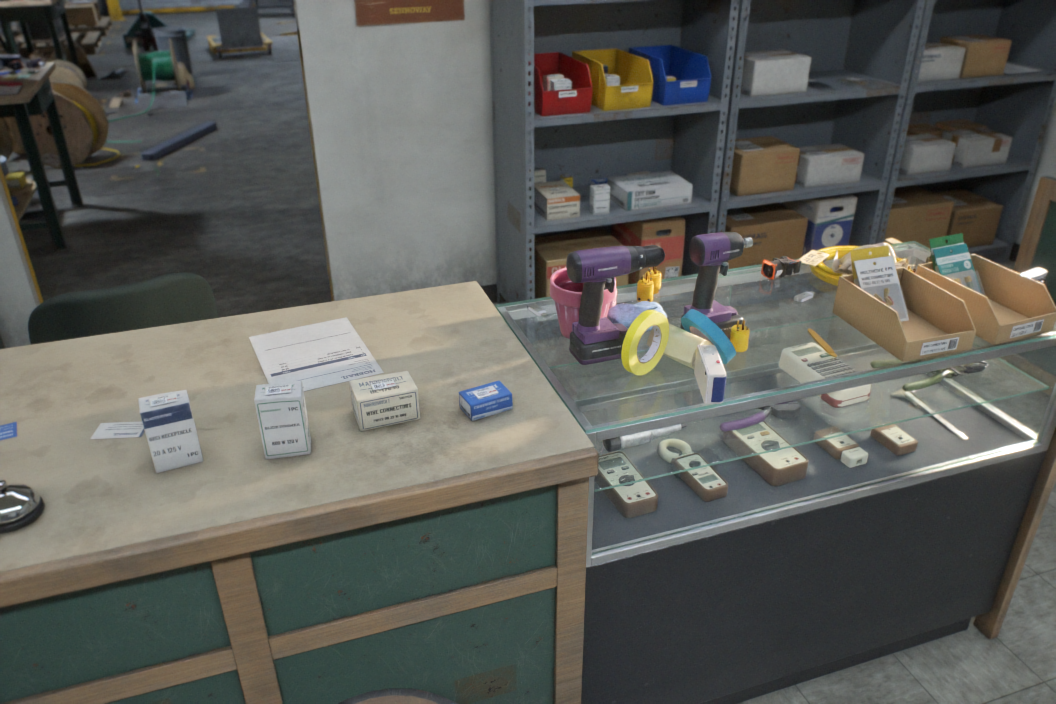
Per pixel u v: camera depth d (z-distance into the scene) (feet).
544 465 4.648
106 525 4.217
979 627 7.601
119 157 21.269
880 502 6.179
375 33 11.222
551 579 5.270
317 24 10.938
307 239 16.222
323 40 11.050
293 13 44.439
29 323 7.652
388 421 4.971
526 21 10.305
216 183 19.343
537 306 6.321
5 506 4.146
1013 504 6.766
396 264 12.833
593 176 13.222
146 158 20.963
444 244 12.943
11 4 25.222
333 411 5.128
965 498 6.509
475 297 6.549
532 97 10.769
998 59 13.114
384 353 5.766
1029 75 13.285
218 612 4.581
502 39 11.253
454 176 12.496
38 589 3.965
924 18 12.155
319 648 4.941
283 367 5.597
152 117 25.014
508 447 4.788
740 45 11.394
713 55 11.883
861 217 14.001
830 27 13.397
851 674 7.195
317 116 11.463
